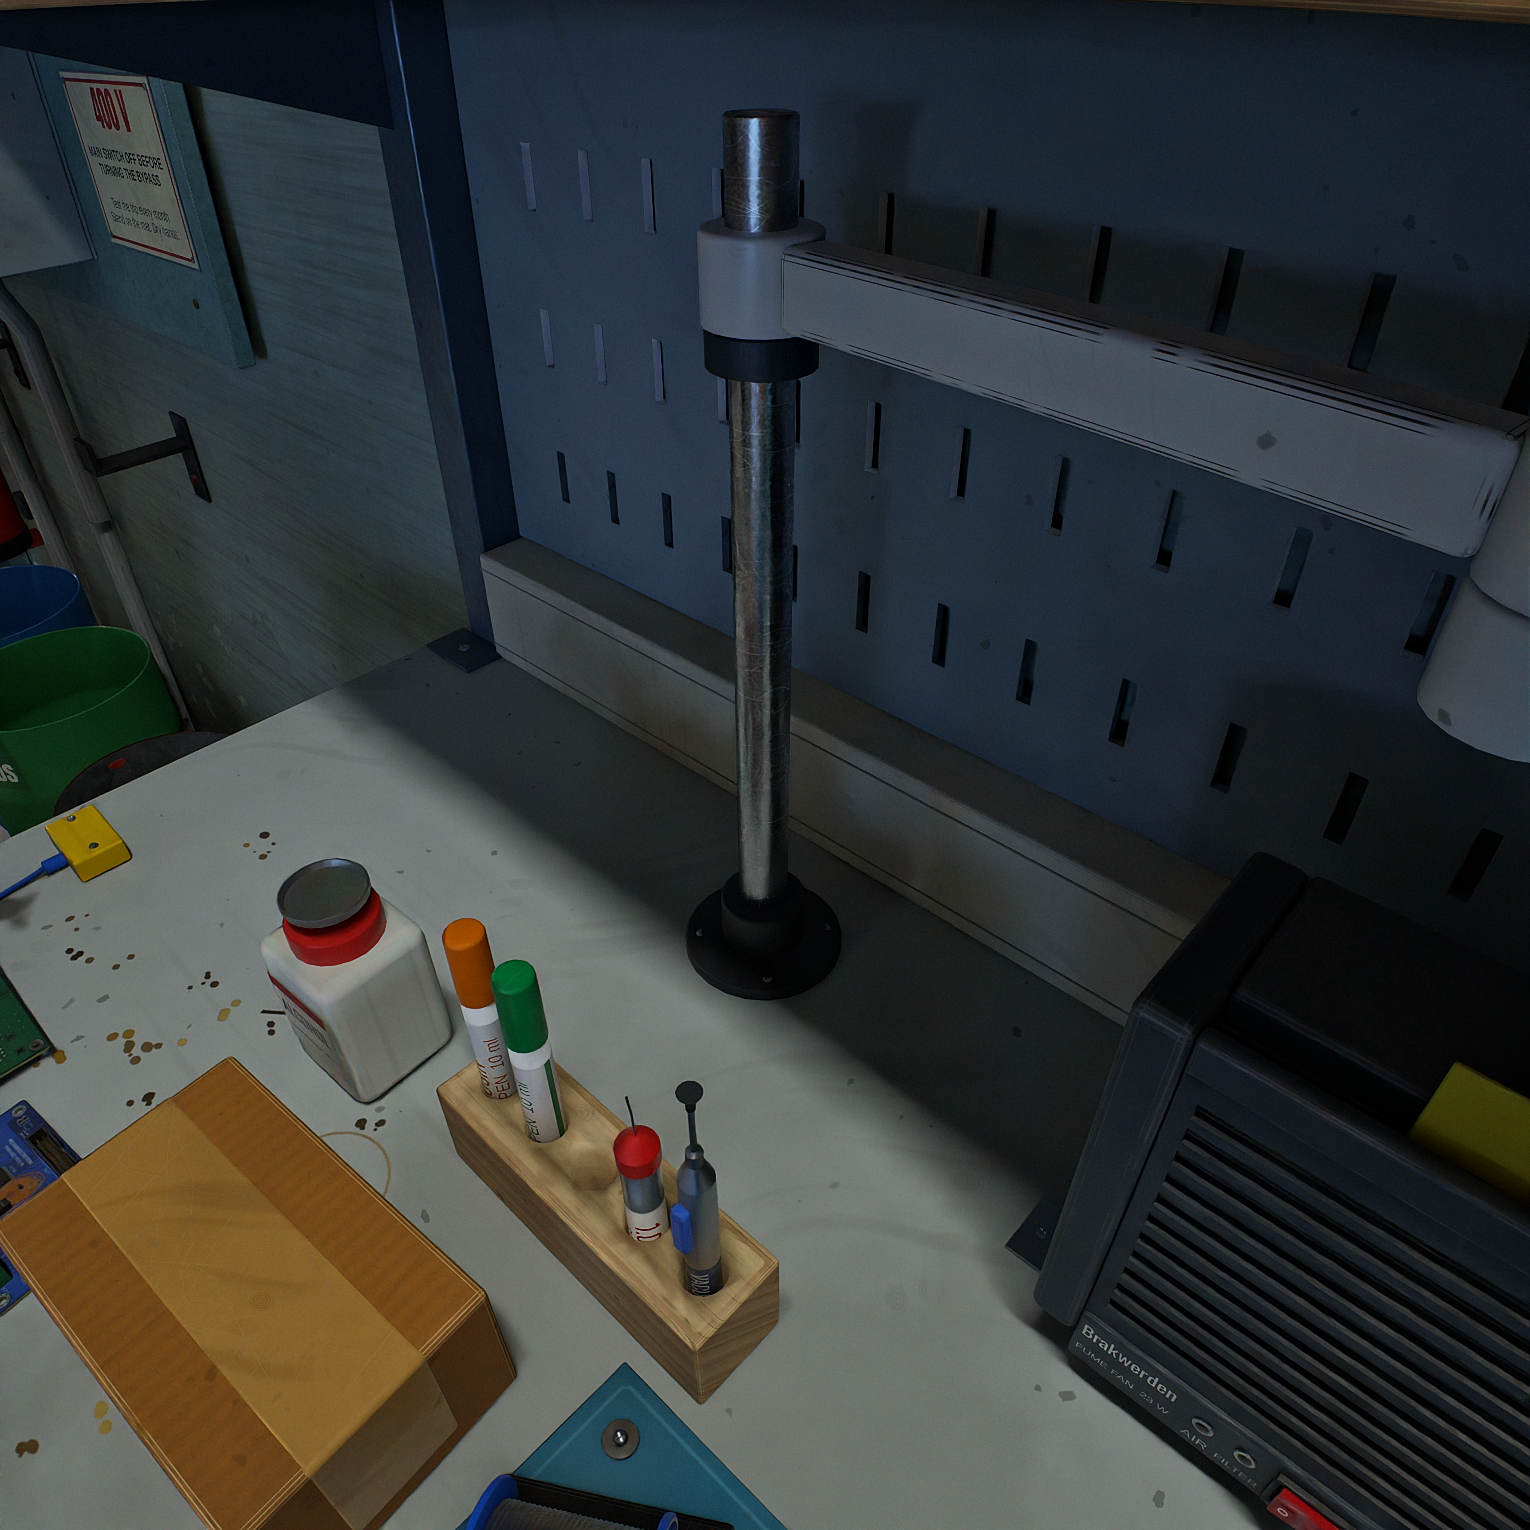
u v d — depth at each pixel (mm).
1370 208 324
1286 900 306
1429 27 292
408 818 649
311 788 672
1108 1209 322
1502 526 209
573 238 584
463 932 382
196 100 849
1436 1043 264
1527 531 202
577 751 703
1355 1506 308
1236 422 245
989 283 297
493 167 602
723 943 553
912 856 570
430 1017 491
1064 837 506
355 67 567
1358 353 365
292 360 942
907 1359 397
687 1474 363
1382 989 278
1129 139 364
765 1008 532
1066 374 275
